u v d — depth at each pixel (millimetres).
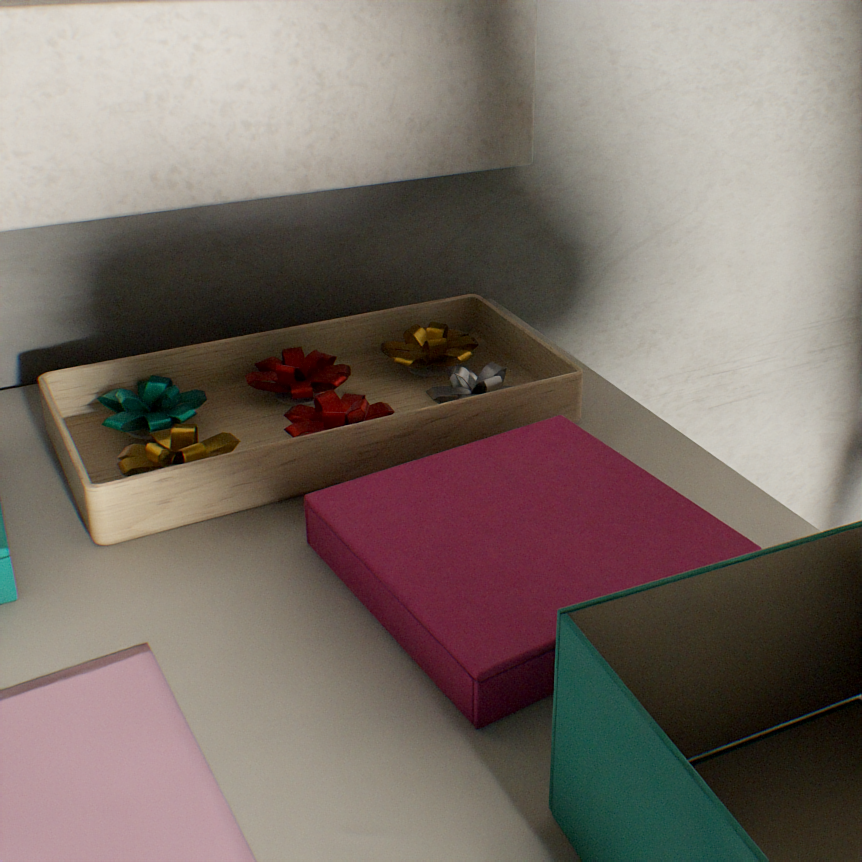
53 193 529
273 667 409
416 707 393
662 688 352
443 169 631
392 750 374
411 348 623
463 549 438
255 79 558
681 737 366
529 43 630
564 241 760
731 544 448
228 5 539
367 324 633
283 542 480
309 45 566
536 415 567
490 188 715
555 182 739
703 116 782
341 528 449
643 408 604
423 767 368
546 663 393
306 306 678
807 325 917
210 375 595
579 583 421
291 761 368
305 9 559
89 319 614
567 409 576
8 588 435
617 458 506
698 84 770
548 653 392
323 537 462
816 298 911
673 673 352
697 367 869
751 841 249
